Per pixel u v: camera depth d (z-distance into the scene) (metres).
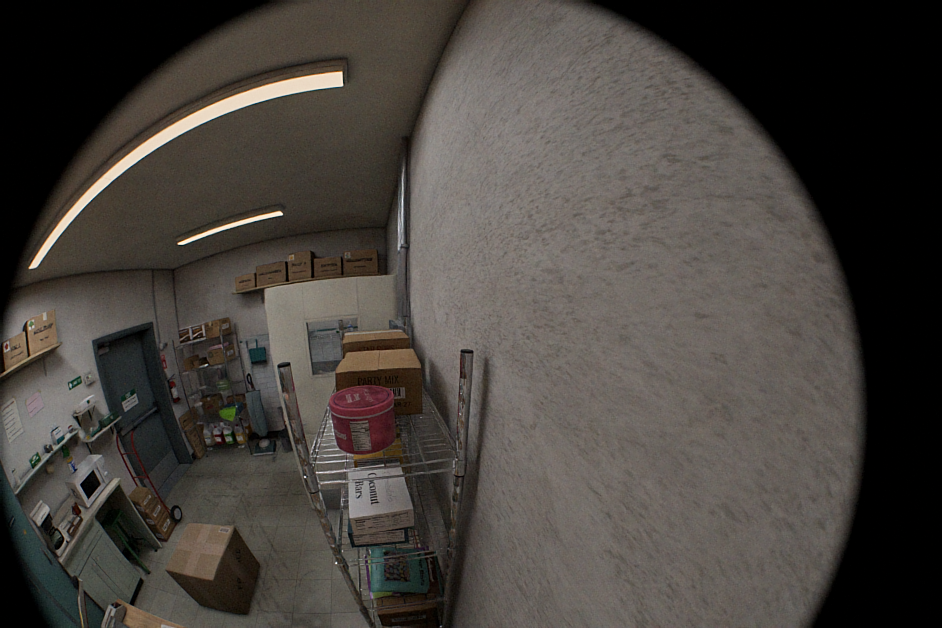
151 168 0.338
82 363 0.862
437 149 0.543
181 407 2.720
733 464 0.084
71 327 0.627
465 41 0.164
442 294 0.701
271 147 0.728
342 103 0.535
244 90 0.230
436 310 0.787
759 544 0.051
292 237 2.585
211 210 1.173
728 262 0.066
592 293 0.200
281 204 1.558
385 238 2.881
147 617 0.427
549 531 0.301
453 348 0.656
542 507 0.319
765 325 0.053
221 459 3.022
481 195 0.370
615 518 0.192
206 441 2.991
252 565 1.574
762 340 0.057
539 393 0.315
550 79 0.107
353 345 0.920
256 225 1.880
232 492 2.460
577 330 0.231
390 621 0.953
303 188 1.366
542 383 0.306
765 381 0.059
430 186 0.677
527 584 0.350
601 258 0.177
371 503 0.663
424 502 1.430
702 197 0.062
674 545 0.124
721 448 0.094
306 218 2.072
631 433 0.178
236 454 3.170
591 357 0.218
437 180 0.596
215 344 2.865
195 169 0.592
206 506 2.175
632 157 0.097
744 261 0.054
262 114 0.441
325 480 2.270
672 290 0.118
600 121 0.100
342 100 0.514
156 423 2.315
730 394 0.087
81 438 0.859
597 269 0.186
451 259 0.586
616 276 0.167
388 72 0.377
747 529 0.064
